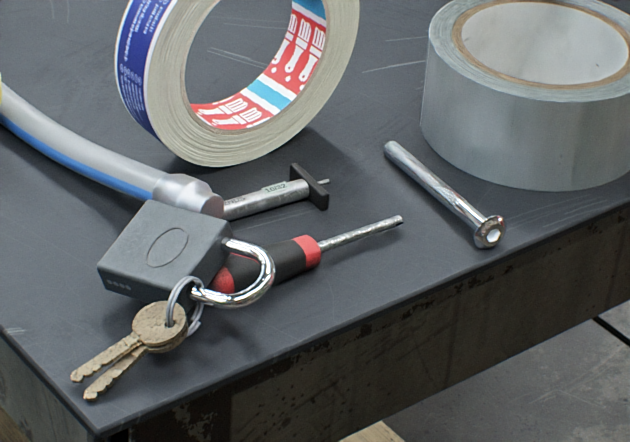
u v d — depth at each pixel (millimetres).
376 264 706
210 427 720
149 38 695
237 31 863
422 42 864
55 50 837
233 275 671
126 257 660
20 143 767
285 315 675
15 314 666
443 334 793
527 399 1999
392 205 742
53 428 736
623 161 766
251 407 730
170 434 705
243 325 668
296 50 769
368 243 718
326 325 671
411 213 738
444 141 771
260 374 722
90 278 688
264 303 681
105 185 729
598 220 827
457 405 1983
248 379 719
